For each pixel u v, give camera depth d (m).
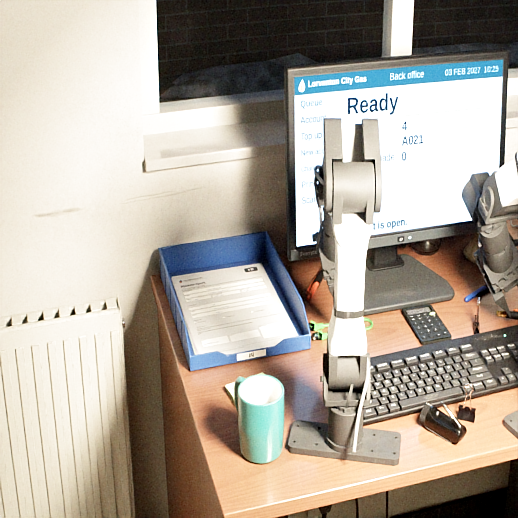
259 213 2.248
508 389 1.913
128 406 2.307
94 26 1.958
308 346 1.982
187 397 1.847
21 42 1.915
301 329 2.026
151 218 2.157
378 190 1.548
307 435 1.755
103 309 2.144
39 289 2.121
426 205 2.132
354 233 1.579
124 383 2.183
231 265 2.223
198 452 1.850
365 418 1.793
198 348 1.954
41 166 2.024
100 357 2.132
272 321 2.042
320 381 1.719
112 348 2.135
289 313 2.077
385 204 2.096
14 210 2.036
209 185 2.179
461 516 2.804
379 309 2.096
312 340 2.014
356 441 1.690
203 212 2.197
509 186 1.835
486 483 2.809
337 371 1.687
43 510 2.224
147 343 2.265
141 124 2.071
